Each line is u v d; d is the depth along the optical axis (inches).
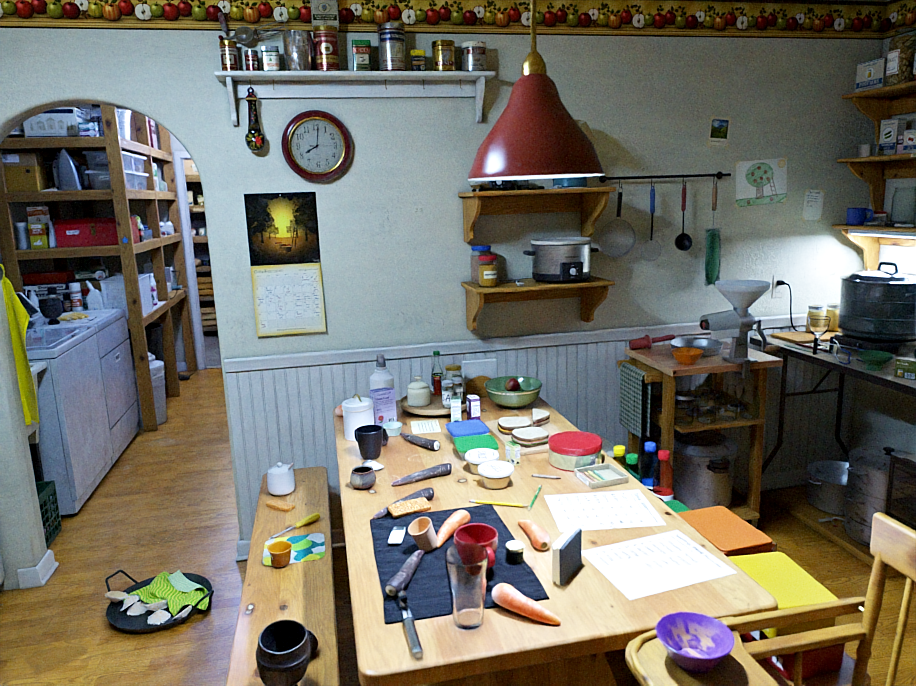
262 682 66.00
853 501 116.99
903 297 112.02
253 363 117.03
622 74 121.67
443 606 56.87
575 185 115.98
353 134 114.02
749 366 114.88
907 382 101.02
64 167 180.64
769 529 127.73
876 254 135.58
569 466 83.63
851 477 119.05
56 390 137.14
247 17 107.34
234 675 67.12
